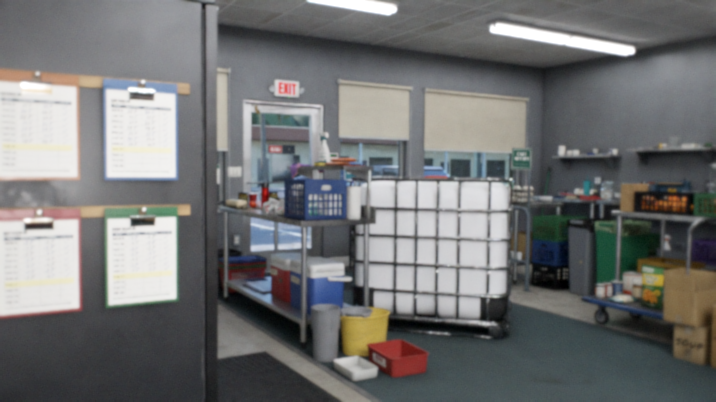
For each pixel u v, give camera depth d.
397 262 4.595
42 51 1.824
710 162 7.207
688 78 7.466
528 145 9.382
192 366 2.102
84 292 1.915
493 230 4.433
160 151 1.985
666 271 4.095
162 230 2.001
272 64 7.188
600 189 8.598
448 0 5.846
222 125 6.897
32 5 1.805
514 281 6.646
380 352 3.691
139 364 2.011
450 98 8.549
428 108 8.360
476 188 4.480
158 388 2.046
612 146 8.417
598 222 5.855
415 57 8.227
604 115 8.521
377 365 3.749
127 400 1.997
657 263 5.421
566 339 4.459
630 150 7.886
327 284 4.316
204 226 2.115
